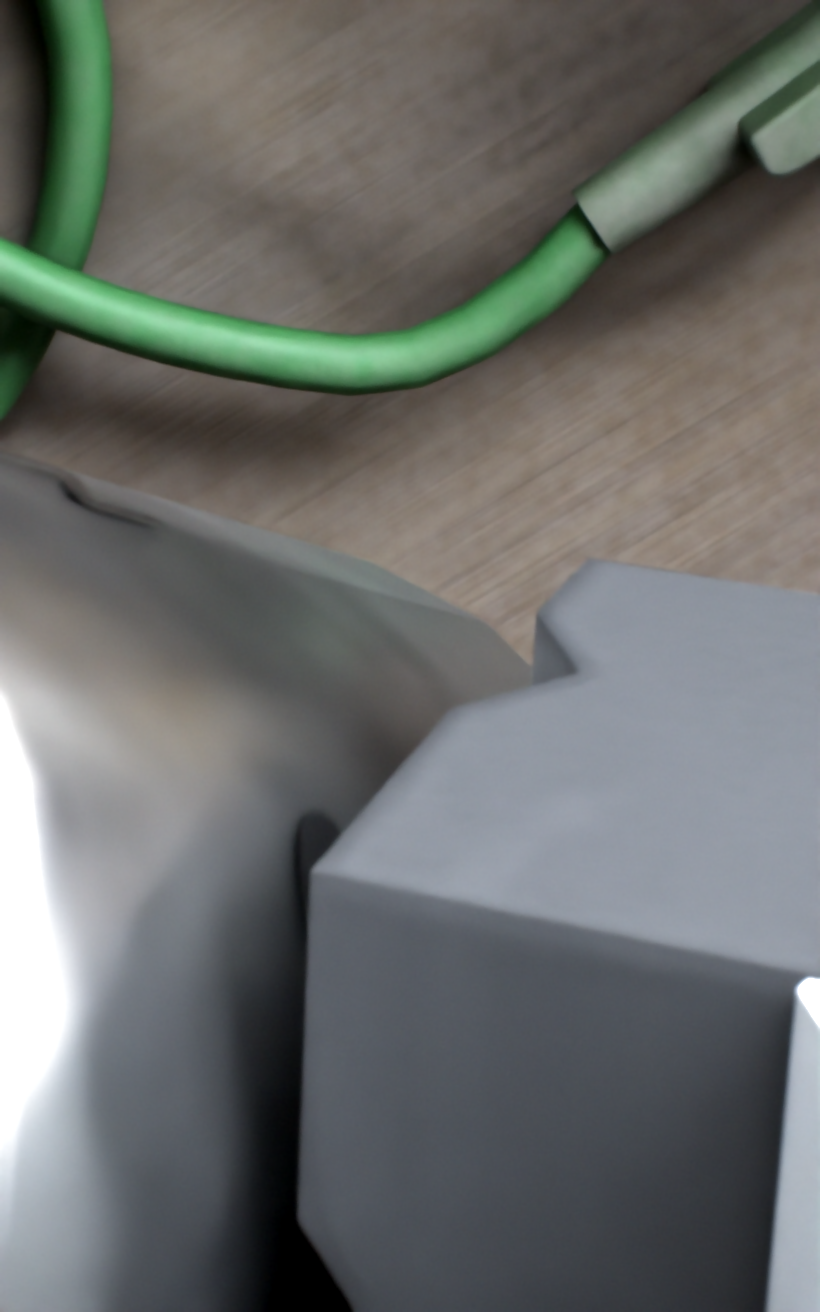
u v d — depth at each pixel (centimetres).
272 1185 5.6
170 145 28.0
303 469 29.7
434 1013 5.3
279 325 28.2
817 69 27.4
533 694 5.9
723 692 5.9
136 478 29.4
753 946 5.1
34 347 28.1
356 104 28.1
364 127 28.2
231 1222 5.5
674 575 6.4
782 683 5.9
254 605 6.5
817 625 6.2
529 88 28.3
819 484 30.6
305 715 6.3
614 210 27.8
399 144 28.4
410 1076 5.3
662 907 5.2
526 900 5.2
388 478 29.8
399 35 27.9
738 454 30.3
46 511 5.9
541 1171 5.3
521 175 28.7
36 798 5.0
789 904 5.2
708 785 5.5
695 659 6.0
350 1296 5.5
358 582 7.5
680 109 28.7
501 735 5.7
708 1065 5.1
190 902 5.4
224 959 5.5
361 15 27.8
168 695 5.7
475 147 28.5
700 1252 5.2
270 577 6.8
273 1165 5.6
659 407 30.0
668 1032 5.1
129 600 5.8
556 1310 5.4
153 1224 5.2
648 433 30.1
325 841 6.0
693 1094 5.1
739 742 5.7
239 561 6.7
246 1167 5.5
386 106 28.2
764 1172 5.1
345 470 29.7
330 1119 5.4
